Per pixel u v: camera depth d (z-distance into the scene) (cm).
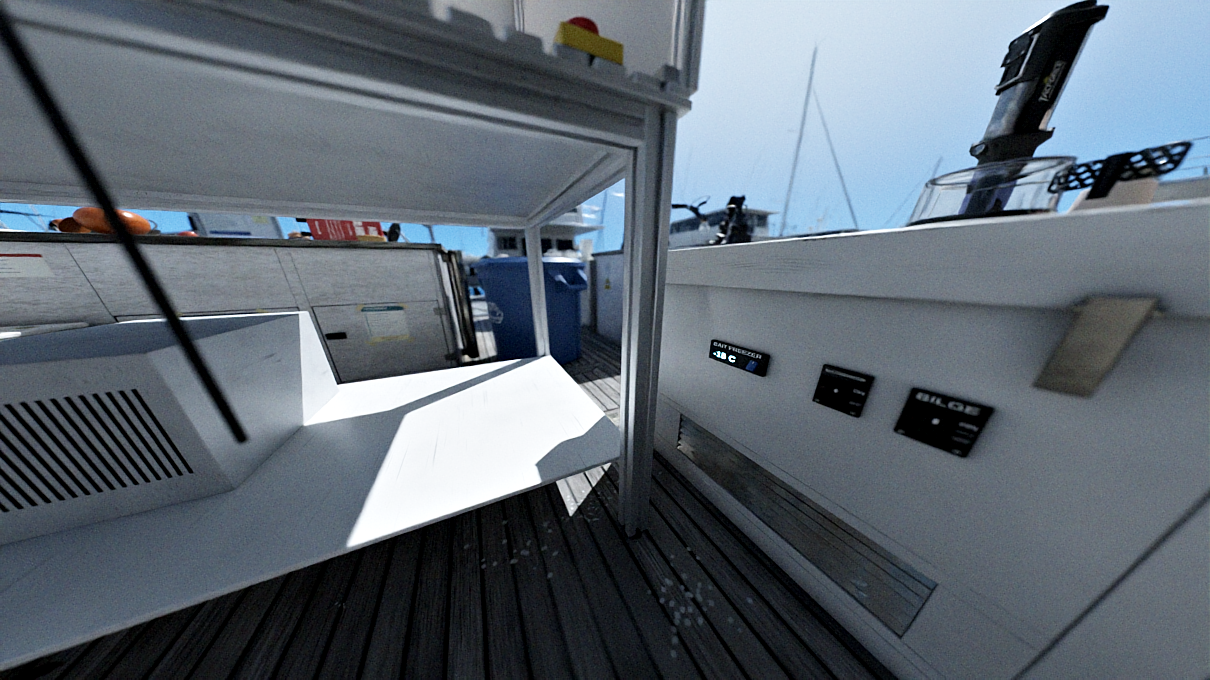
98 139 33.9
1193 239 15.8
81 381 32.1
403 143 35.7
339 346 111.2
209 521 36.4
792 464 41.4
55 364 30.9
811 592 41.9
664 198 31.7
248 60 17.2
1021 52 33.3
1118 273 17.7
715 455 56.1
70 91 24.9
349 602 41.9
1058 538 22.2
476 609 40.9
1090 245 18.4
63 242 76.8
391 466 46.3
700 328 53.8
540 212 73.8
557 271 120.3
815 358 36.2
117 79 23.4
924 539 29.4
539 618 39.8
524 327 128.4
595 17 42.6
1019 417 22.9
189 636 38.2
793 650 36.3
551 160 41.7
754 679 33.7
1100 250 18.1
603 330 199.3
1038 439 22.3
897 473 30.6
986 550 25.7
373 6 17.5
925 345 27.1
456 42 19.9
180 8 15.7
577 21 26.4
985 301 22.5
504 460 47.5
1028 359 22.1
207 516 37.1
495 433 55.4
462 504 38.7
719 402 52.5
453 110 23.4
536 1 63.8
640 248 32.5
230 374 44.0
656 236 33.4
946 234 23.7
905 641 32.3
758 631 38.2
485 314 313.3
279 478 43.8
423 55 19.8
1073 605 22.1
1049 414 21.7
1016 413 23.0
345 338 111.0
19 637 24.9
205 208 59.3
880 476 32.0
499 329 133.9
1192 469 17.5
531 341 131.3
